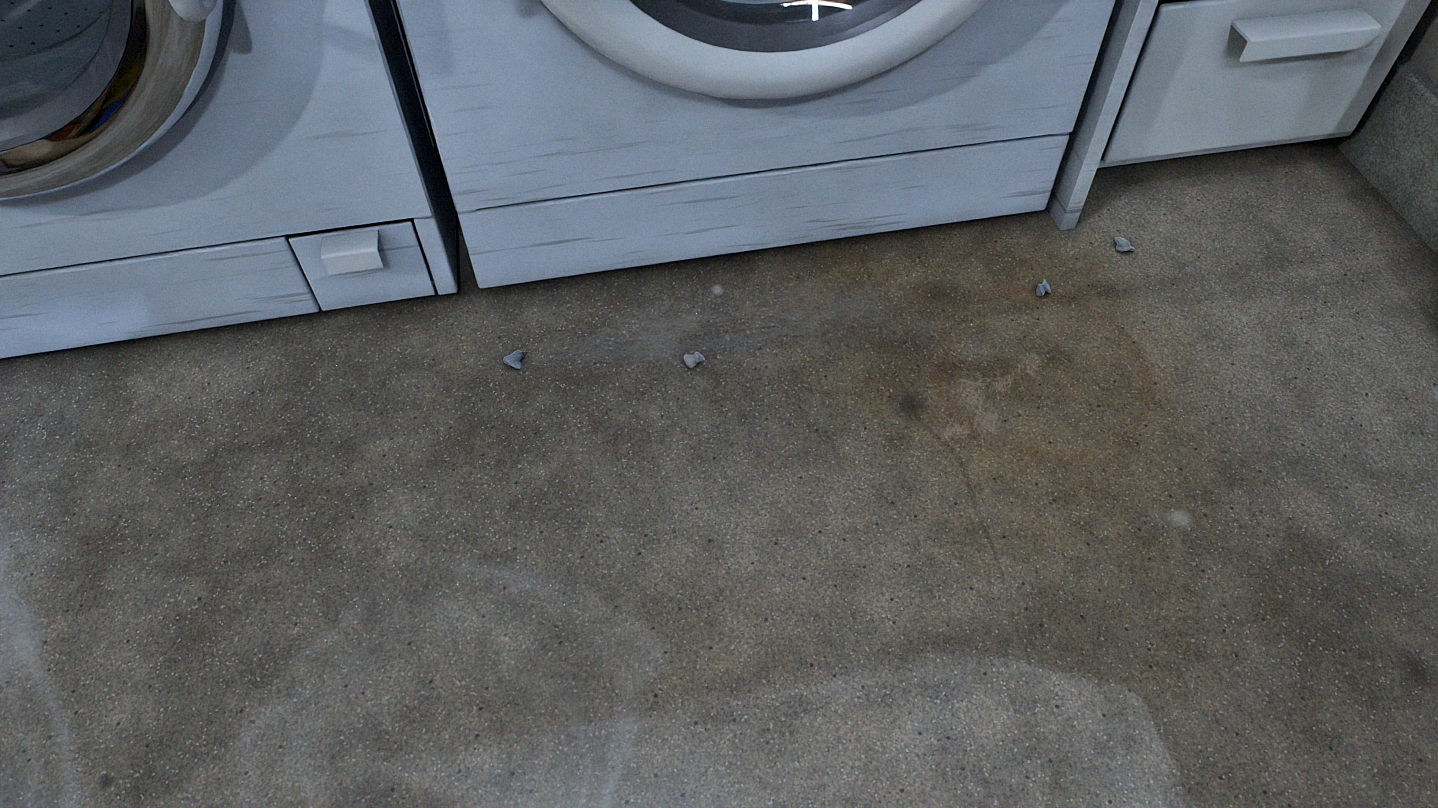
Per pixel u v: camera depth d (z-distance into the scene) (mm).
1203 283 975
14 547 799
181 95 694
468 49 754
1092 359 914
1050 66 872
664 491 828
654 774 681
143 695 719
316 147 795
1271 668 722
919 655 733
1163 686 715
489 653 738
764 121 861
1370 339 926
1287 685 714
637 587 772
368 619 756
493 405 887
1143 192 1063
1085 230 1025
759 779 678
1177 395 886
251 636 748
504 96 792
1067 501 817
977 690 716
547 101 804
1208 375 900
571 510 817
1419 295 962
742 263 999
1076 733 695
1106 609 755
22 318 875
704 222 944
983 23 823
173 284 879
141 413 886
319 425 875
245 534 805
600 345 931
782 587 770
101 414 886
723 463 845
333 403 891
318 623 755
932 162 939
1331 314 947
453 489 831
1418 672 718
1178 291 968
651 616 756
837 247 1012
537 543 797
